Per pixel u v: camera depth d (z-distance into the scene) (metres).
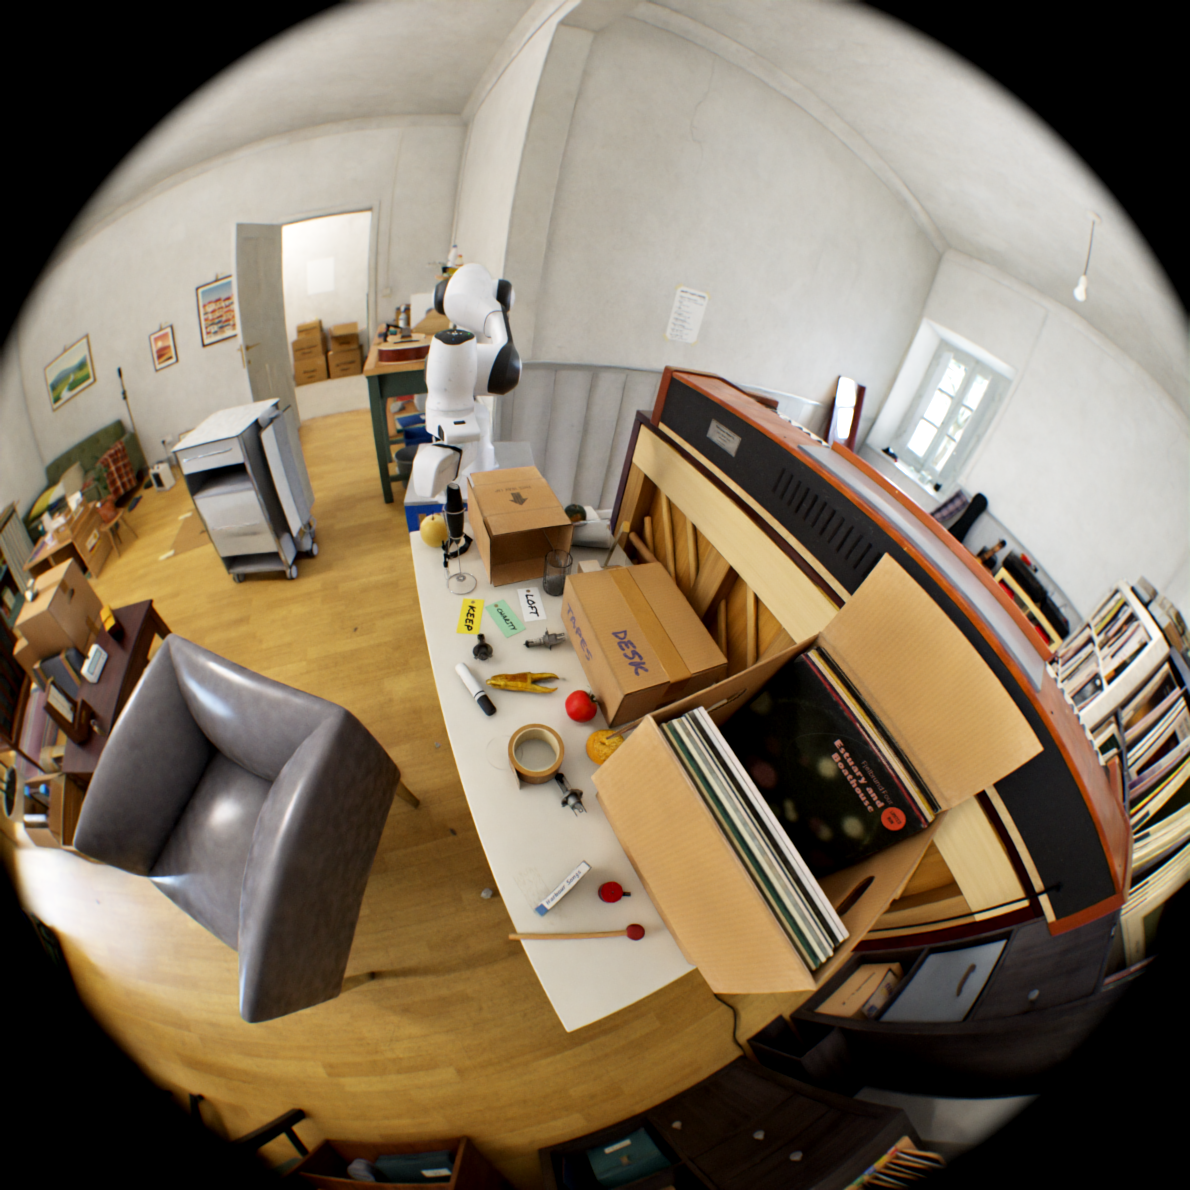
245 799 0.617
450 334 0.503
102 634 0.666
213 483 1.204
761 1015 0.788
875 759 0.416
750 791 0.362
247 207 1.058
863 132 0.686
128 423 1.557
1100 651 0.864
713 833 0.321
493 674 0.761
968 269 1.447
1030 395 1.494
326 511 2.085
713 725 0.410
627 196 1.072
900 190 1.074
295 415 2.713
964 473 2.298
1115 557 1.111
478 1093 0.504
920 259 1.611
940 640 0.368
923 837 0.342
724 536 0.789
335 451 2.602
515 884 0.505
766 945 0.260
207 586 1.494
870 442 3.141
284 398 2.438
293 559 1.768
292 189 1.194
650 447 0.949
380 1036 0.568
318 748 0.579
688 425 0.773
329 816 0.571
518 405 1.690
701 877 0.333
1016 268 0.951
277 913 0.368
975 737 0.325
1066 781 0.213
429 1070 0.528
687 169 1.004
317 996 0.401
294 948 0.381
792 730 0.532
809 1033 0.672
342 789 0.624
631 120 0.757
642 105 0.694
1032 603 1.713
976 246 1.121
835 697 0.472
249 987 0.239
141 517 1.673
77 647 0.570
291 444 1.384
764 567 0.707
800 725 0.520
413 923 0.881
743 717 0.614
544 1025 0.733
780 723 0.551
